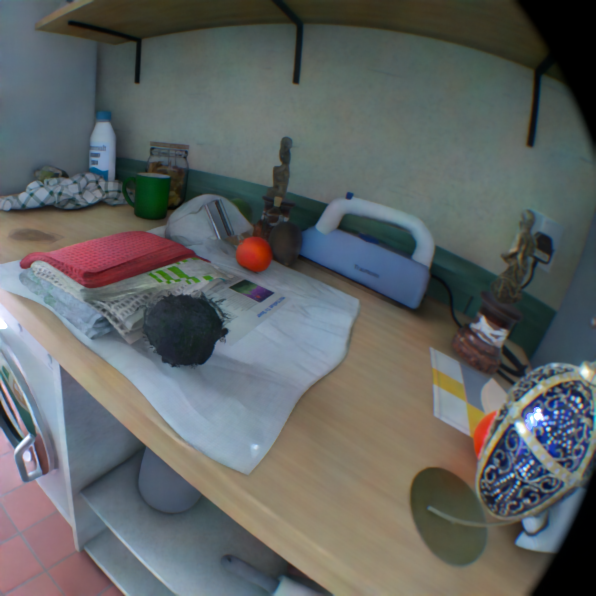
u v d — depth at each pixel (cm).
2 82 75.7
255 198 68.6
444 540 10.6
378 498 15.0
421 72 31.6
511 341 31.0
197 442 20.5
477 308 36.7
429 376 25.3
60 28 67.9
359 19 33.4
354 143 48.4
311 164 57.4
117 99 93.4
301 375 26.4
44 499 98.0
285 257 46.5
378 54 36.4
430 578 9.0
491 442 9.4
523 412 7.4
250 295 39.8
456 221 36.8
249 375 26.6
